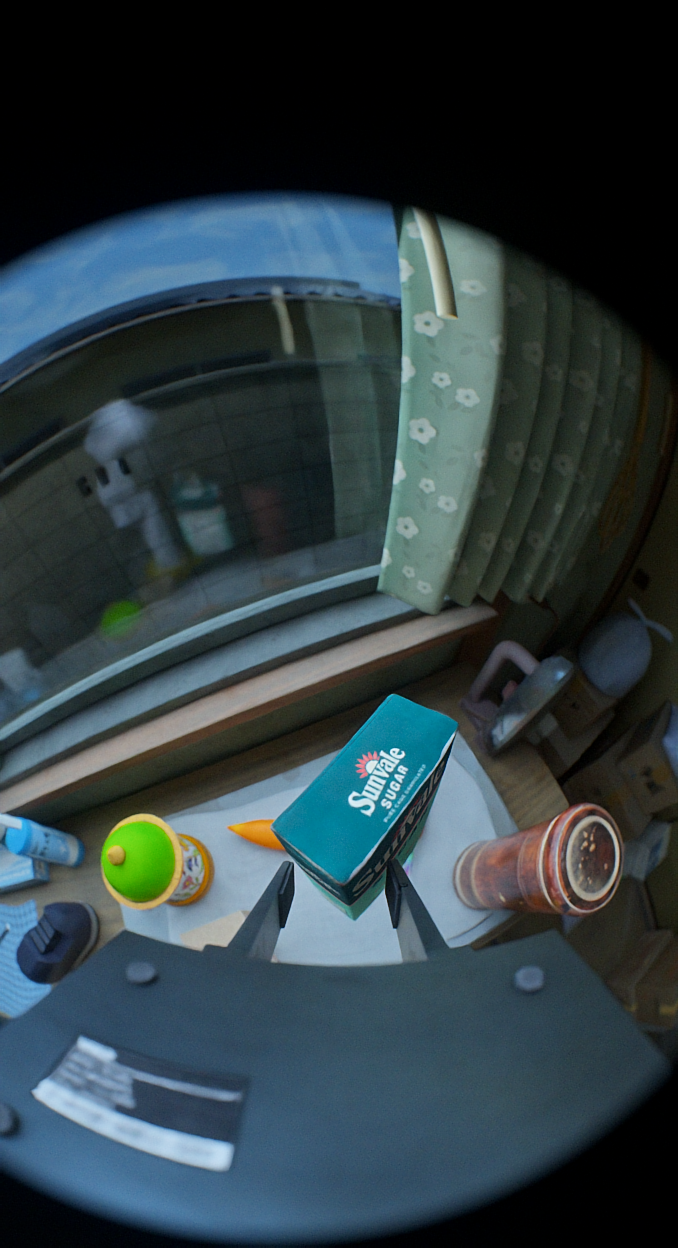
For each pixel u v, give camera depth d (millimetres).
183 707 391
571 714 585
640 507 259
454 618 393
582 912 117
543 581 288
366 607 403
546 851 158
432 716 129
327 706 528
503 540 250
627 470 137
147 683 401
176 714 387
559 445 125
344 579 394
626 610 555
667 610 371
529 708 310
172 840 319
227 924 300
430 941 67
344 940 318
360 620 391
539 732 670
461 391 107
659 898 434
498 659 364
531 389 77
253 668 383
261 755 515
